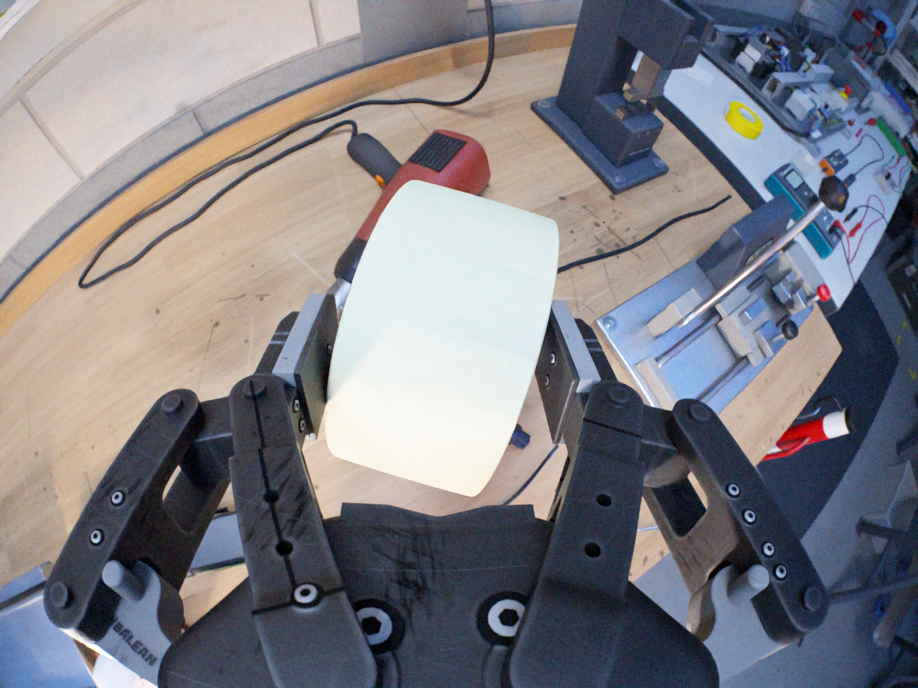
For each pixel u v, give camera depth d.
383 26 0.480
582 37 0.417
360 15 0.444
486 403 0.104
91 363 0.405
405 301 0.102
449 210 0.115
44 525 0.322
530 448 0.402
